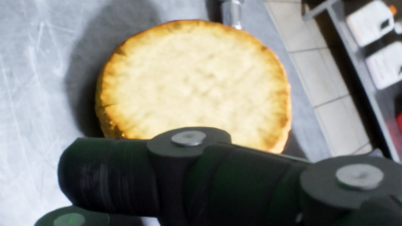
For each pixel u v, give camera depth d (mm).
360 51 2231
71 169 81
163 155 74
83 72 218
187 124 197
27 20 206
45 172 184
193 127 86
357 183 54
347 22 2244
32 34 206
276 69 222
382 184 54
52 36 213
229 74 216
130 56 214
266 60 224
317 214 53
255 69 220
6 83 187
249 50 226
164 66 213
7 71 189
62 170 82
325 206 51
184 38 225
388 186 53
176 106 201
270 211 59
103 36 235
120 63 211
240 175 65
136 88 204
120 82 204
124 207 79
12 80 190
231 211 64
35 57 202
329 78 2287
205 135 80
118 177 78
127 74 208
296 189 59
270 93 212
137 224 102
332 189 54
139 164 77
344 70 2453
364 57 2238
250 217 61
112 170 78
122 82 205
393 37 2567
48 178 184
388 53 2104
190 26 230
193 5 297
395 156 2081
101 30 236
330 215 51
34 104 193
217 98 207
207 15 303
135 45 218
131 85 204
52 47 211
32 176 179
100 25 237
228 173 67
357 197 51
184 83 209
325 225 52
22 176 176
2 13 198
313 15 2293
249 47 228
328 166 61
